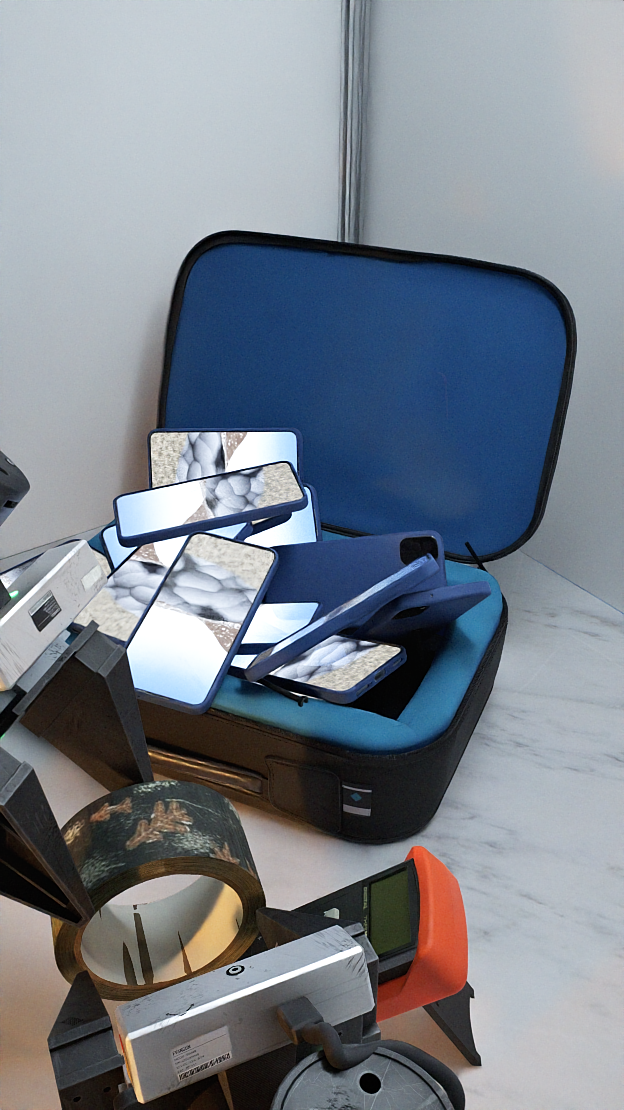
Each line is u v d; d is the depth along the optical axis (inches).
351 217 40.55
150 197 35.96
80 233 35.04
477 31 33.27
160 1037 13.68
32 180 33.28
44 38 31.57
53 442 38.07
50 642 17.52
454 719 27.04
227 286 35.00
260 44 35.84
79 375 37.45
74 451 38.78
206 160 36.59
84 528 40.65
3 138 32.17
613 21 29.16
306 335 34.16
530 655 34.21
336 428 34.23
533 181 33.31
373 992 17.59
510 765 29.88
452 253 37.46
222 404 35.71
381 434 33.65
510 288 31.38
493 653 29.46
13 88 31.69
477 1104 21.57
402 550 31.63
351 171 39.56
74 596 18.34
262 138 37.53
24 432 37.17
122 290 36.93
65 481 39.14
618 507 34.79
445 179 36.56
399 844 27.38
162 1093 13.70
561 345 31.01
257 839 27.51
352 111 38.38
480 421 32.35
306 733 26.13
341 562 32.03
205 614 27.57
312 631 26.14
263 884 26.27
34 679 18.97
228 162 37.14
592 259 32.36
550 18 30.84
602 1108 21.53
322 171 39.71
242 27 35.18
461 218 36.52
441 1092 12.67
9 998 23.58
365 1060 12.92
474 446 32.54
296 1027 13.63
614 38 29.30
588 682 33.05
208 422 36.03
